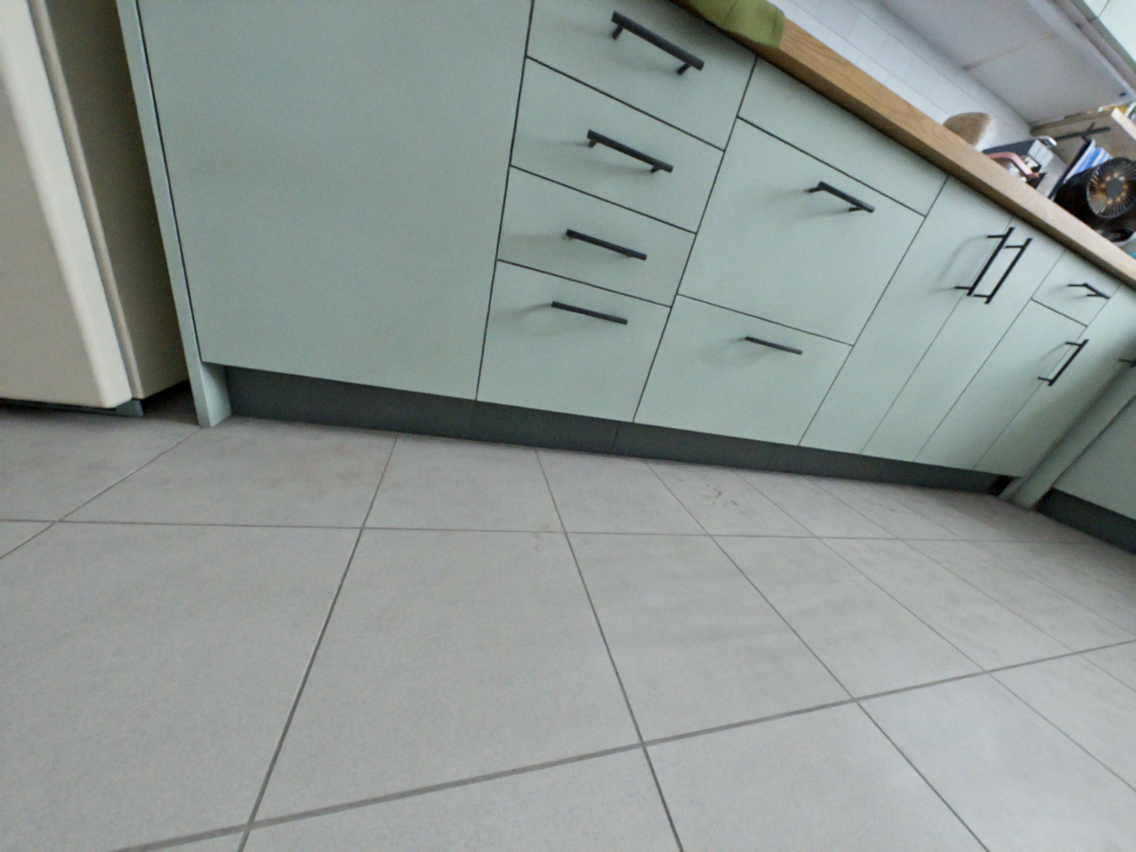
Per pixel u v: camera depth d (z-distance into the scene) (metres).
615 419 0.899
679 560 0.658
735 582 0.640
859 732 0.436
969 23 1.126
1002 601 0.809
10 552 0.387
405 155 0.571
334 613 0.412
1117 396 1.403
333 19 0.488
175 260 0.558
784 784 0.365
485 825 0.286
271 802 0.269
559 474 0.844
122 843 0.237
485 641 0.426
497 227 0.647
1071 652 0.695
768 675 0.479
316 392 0.754
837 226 0.815
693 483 0.984
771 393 0.991
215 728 0.299
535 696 0.383
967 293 0.960
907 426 1.211
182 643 0.348
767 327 0.890
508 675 0.396
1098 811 0.418
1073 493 1.490
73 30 0.472
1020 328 1.133
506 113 0.579
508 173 0.626
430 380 0.740
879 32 1.171
